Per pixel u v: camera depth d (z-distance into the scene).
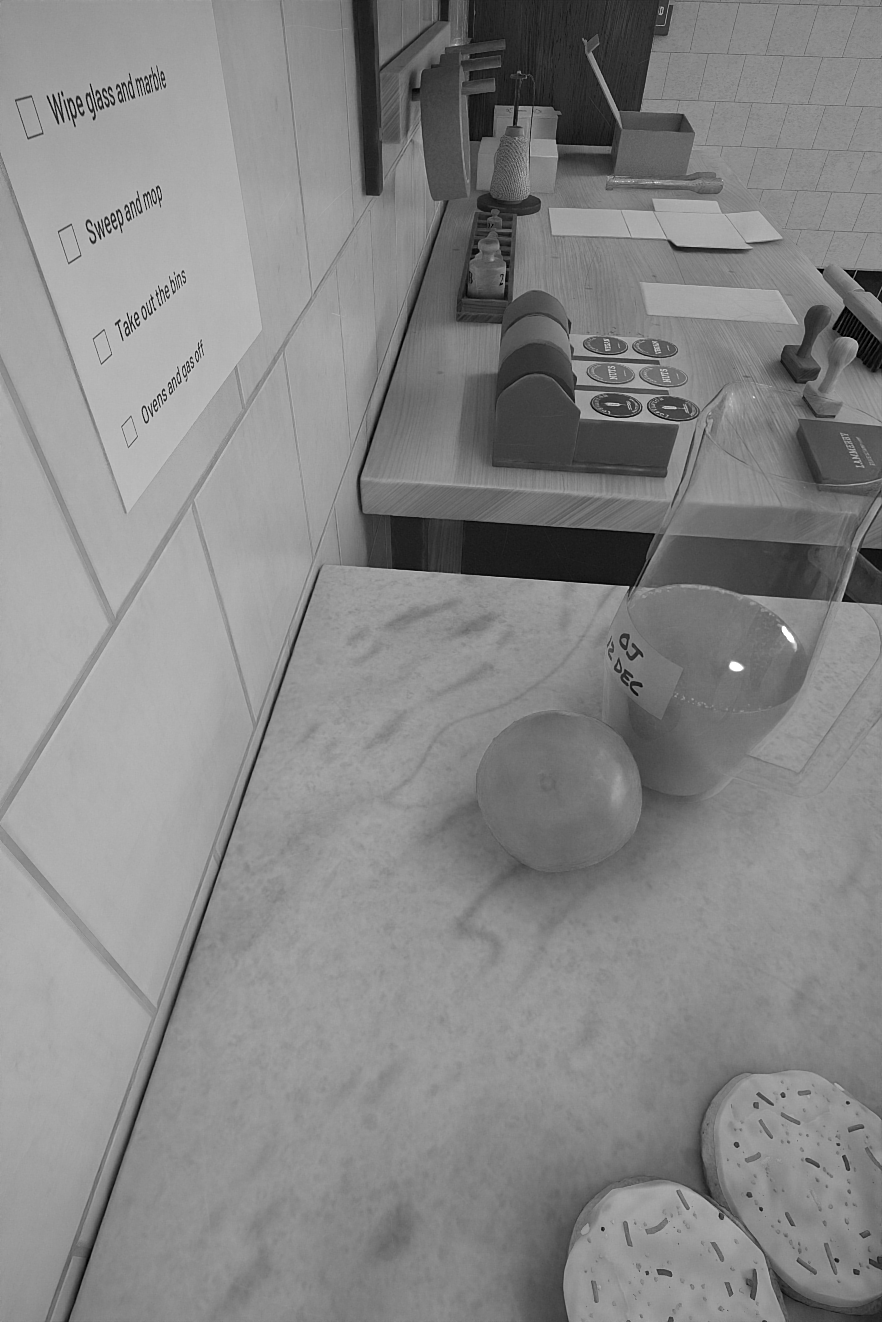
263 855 0.357
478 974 0.318
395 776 0.392
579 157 1.605
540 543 0.748
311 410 0.468
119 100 0.212
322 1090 0.285
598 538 0.736
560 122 1.711
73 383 0.202
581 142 1.735
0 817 0.185
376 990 0.312
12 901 0.193
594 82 1.650
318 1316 0.238
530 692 0.437
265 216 0.350
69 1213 0.237
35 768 0.199
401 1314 0.239
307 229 0.425
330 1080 0.287
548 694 0.436
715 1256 0.230
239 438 0.339
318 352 0.475
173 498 0.273
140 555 0.250
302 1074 0.289
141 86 0.224
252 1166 0.267
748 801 0.384
